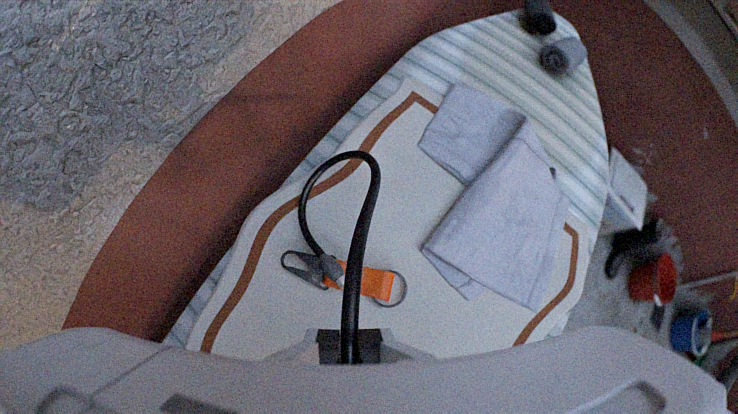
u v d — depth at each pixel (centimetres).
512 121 31.0
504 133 31.0
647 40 46.4
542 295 25.3
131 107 11.9
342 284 23.3
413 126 31.4
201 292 25.2
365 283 24.8
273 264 26.3
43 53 5.3
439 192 28.9
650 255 104.6
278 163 31.6
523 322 24.8
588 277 109.5
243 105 20.7
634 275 104.0
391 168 29.6
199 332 23.8
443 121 31.3
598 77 72.8
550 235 27.4
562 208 28.4
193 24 12.2
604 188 30.0
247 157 25.6
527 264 25.9
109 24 7.7
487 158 29.4
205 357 6.6
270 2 15.7
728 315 53.8
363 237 14.0
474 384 5.6
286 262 26.4
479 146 30.1
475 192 26.9
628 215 76.5
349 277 12.1
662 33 39.6
